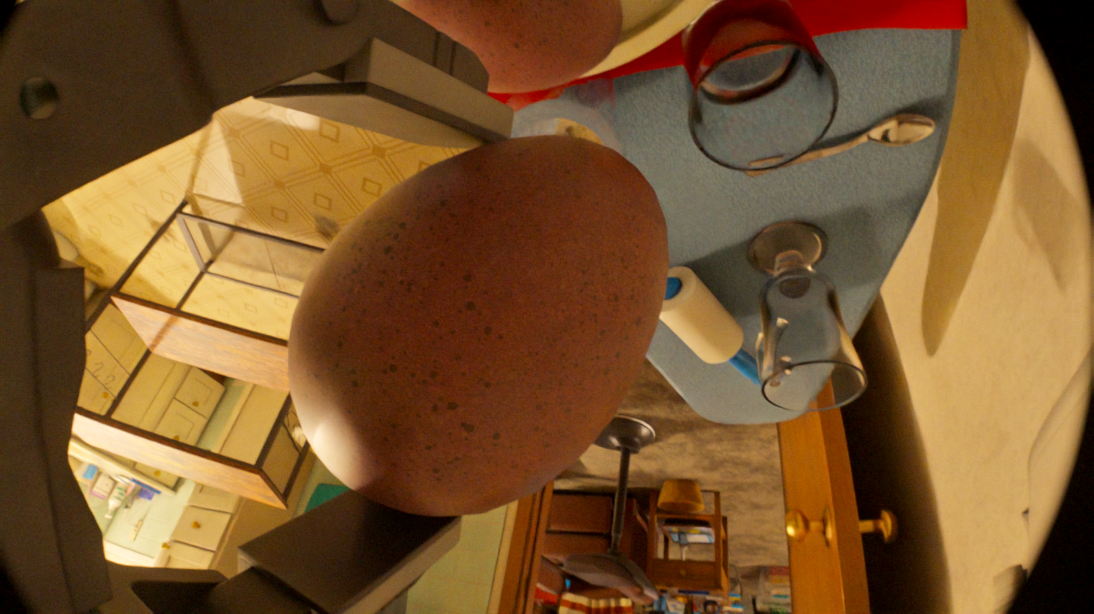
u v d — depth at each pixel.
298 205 1.805
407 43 0.065
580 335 0.066
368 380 0.067
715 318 0.487
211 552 1.921
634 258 0.068
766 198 0.417
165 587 0.063
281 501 1.605
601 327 0.067
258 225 1.937
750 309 0.528
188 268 2.284
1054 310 0.317
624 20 0.194
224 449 2.285
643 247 0.069
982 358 0.466
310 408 0.075
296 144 1.580
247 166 1.695
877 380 0.954
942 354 0.585
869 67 0.315
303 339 0.074
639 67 0.350
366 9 0.052
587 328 0.066
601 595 3.615
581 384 0.068
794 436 1.148
